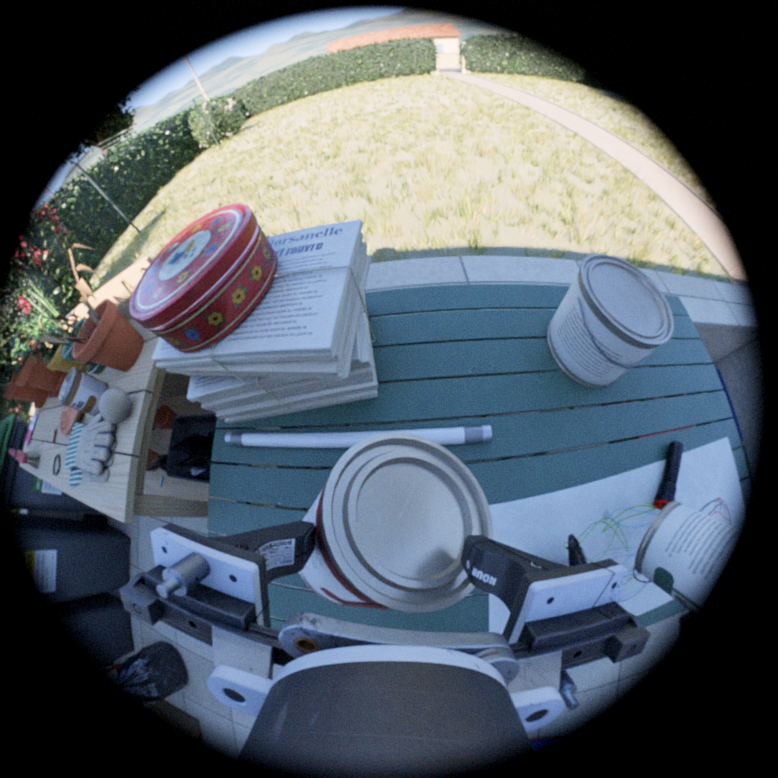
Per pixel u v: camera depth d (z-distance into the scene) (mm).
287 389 368
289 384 366
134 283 396
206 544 66
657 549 164
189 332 233
